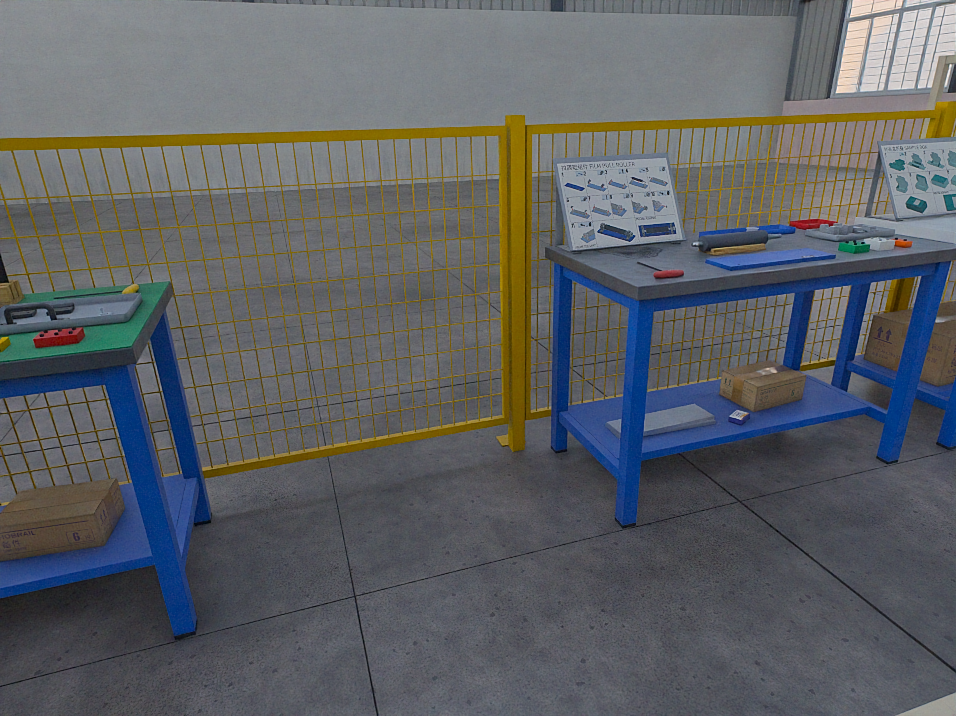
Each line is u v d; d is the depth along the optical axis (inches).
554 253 81.74
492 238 264.08
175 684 56.98
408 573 69.89
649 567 69.85
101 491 66.97
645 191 83.07
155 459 56.21
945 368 95.35
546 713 53.17
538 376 122.04
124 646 61.32
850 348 106.18
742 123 88.18
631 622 62.39
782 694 54.43
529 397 92.85
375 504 82.62
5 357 48.35
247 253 246.17
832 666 57.05
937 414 102.91
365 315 163.51
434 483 87.02
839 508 79.39
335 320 160.02
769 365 95.38
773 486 84.33
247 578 69.87
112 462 94.91
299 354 137.09
